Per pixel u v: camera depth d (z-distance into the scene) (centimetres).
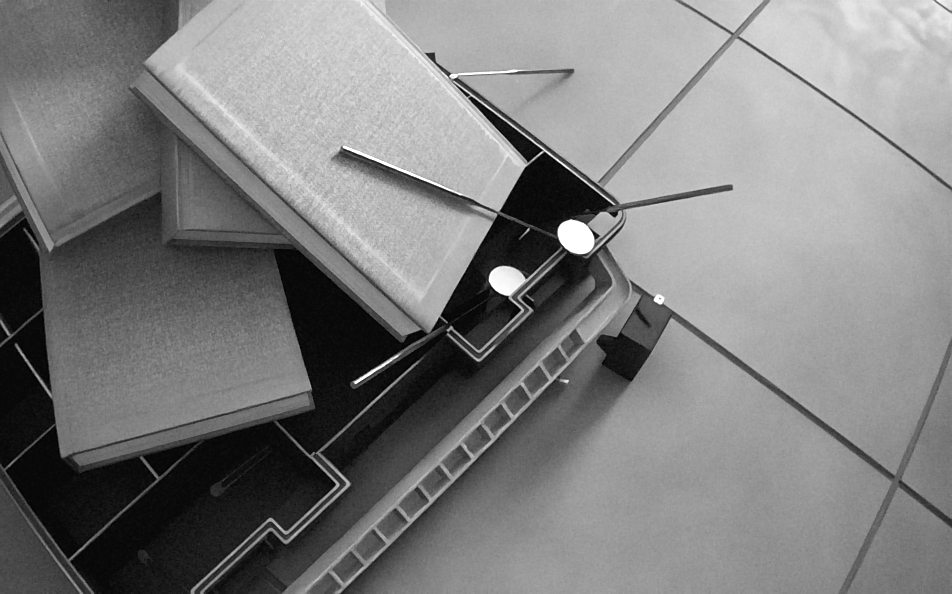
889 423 58.1
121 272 45.0
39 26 39.3
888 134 74.4
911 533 53.7
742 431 56.3
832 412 58.0
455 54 70.7
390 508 46.5
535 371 53.5
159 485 42.6
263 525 42.0
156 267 45.5
